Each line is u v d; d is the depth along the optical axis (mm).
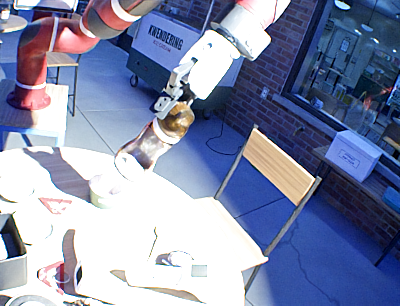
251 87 3153
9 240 449
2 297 395
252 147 1212
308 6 2555
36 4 991
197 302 539
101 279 462
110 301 459
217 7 3343
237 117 3330
